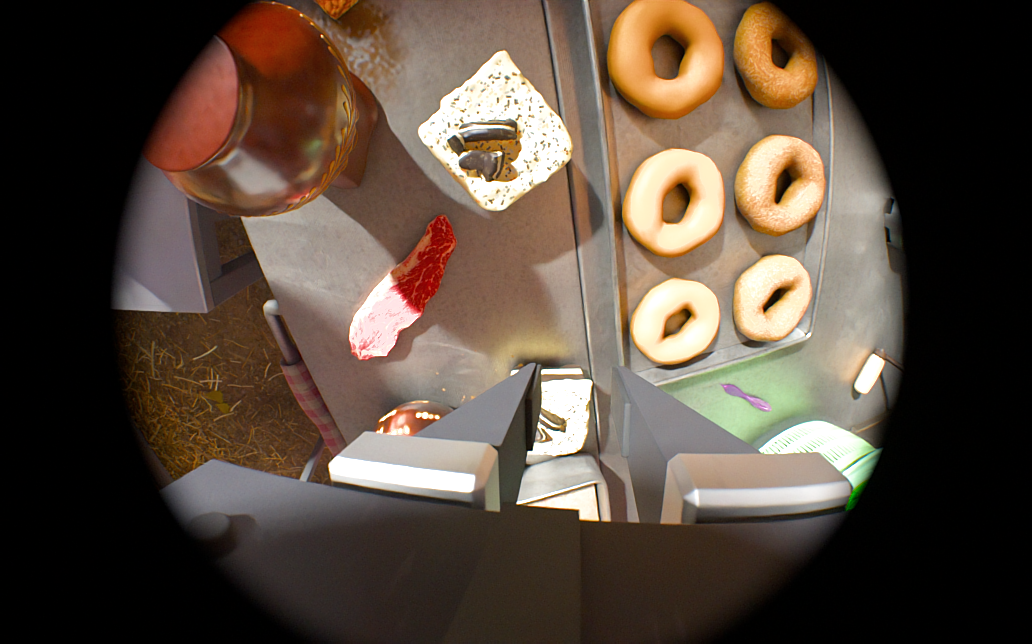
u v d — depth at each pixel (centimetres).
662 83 22.9
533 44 23.1
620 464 40.0
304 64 12.0
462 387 32.9
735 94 25.7
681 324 33.2
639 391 9.5
